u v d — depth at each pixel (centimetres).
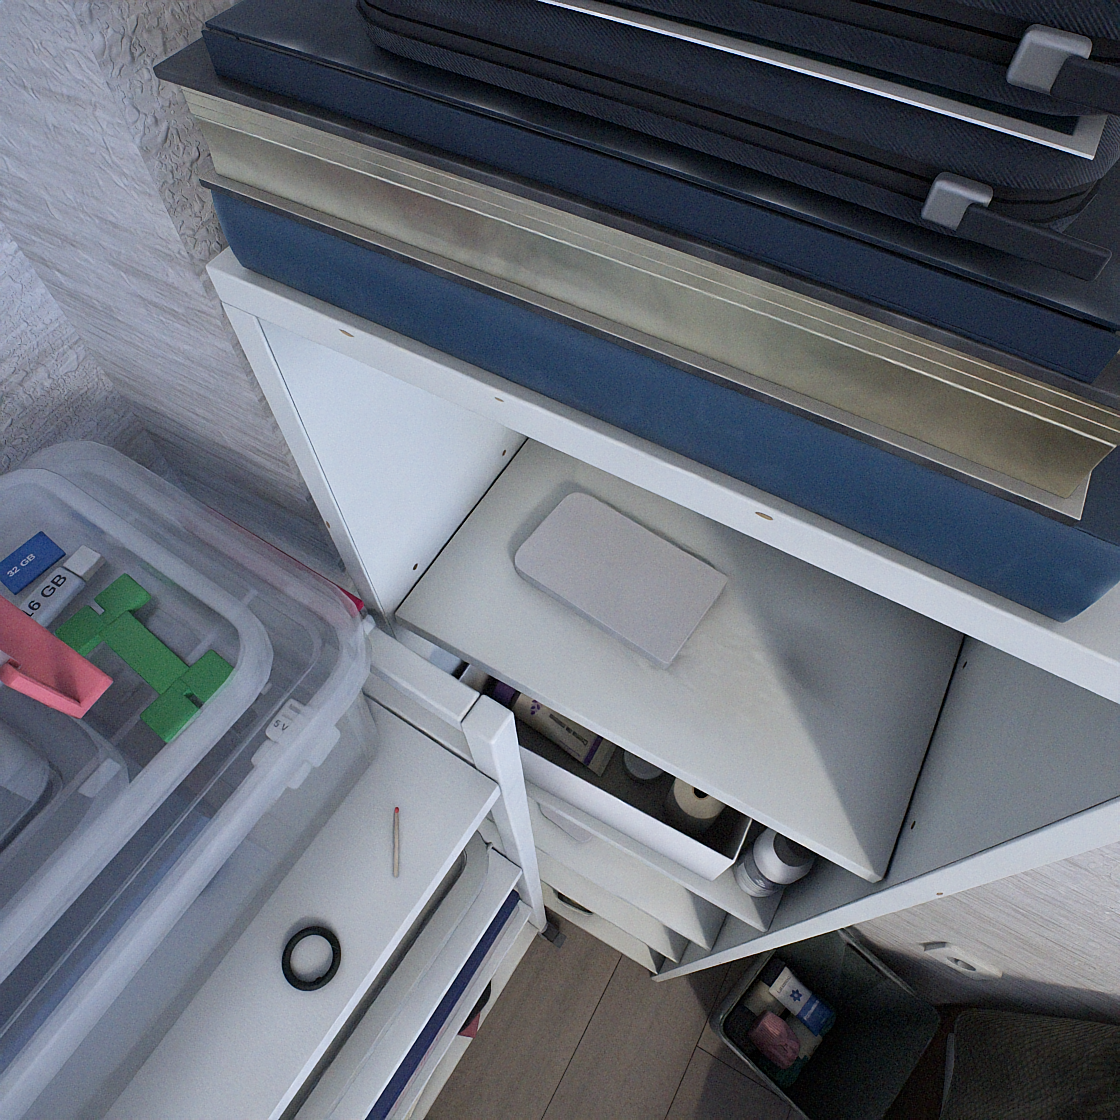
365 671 53.5
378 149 18.9
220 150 22.1
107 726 47.4
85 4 24.9
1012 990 106.3
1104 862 66.2
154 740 50.9
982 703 39.1
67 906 34.7
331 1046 59.3
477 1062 137.6
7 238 41.1
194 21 28.5
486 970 105.1
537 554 49.6
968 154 12.6
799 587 49.6
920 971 122.3
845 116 13.2
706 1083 135.9
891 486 18.2
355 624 46.0
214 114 20.8
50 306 45.1
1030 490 16.7
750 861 59.1
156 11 27.1
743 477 20.9
